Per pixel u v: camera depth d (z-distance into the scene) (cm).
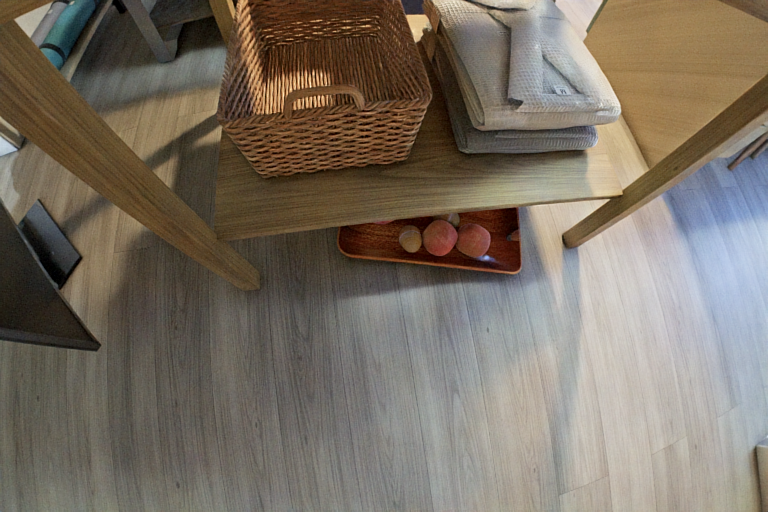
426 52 67.9
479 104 49.9
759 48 47.0
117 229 79.5
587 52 53.2
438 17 54.1
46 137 19.7
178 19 87.2
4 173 84.7
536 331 75.5
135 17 80.2
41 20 83.0
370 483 63.3
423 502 62.1
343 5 60.9
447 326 75.3
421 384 70.9
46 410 61.8
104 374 66.8
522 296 78.3
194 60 101.5
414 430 67.5
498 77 48.9
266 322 73.9
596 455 65.5
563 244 83.3
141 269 76.3
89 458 59.4
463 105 57.0
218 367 69.9
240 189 56.0
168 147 88.6
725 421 67.1
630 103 96.2
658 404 69.5
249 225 53.9
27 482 54.3
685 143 42.3
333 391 69.6
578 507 61.2
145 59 102.4
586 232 73.7
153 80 98.3
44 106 17.3
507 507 61.7
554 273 80.5
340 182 57.1
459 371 72.1
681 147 43.2
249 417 66.7
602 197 59.5
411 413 68.7
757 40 46.8
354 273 78.5
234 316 73.9
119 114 93.1
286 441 65.5
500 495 62.7
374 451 65.7
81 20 89.1
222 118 40.3
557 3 125.2
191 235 43.4
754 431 65.5
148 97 95.5
